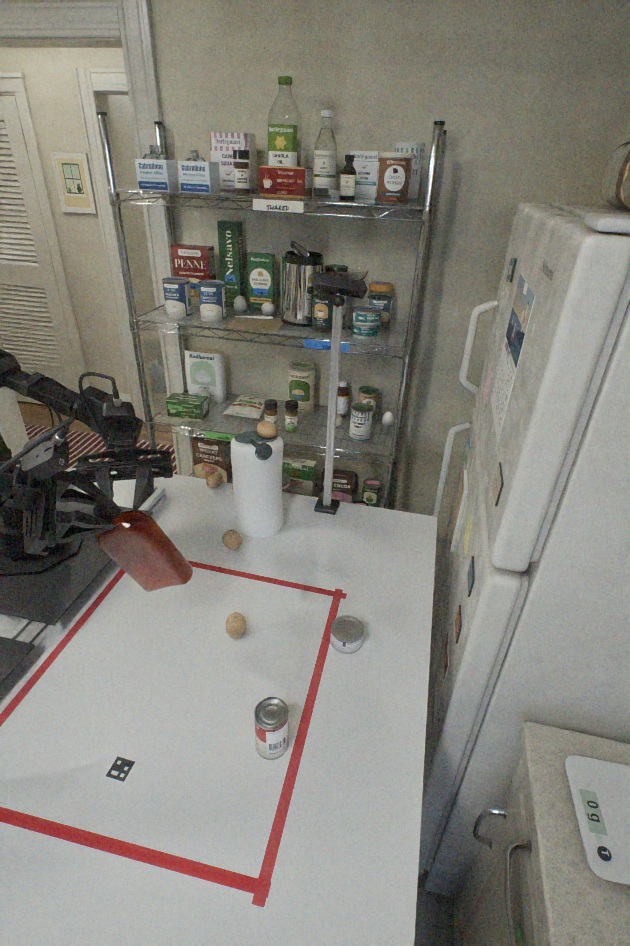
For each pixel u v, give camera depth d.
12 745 0.807
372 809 0.747
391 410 1.936
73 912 0.632
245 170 1.370
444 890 1.364
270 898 0.652
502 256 1.587
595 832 0.718
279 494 1.277
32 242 3.359
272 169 1.333
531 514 0.723
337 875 0.676
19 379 0.916
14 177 3.166
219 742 0.824
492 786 1.076
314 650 0.987
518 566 0.774
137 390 3.739
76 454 3.392
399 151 1.379
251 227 1.713
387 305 1.599
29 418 3.838
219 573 1.162
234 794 0.757
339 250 1.687
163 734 0.832
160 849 0.693
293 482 2.075
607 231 0.538
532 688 0.900
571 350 0.600
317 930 0.626
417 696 0.910
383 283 1.593
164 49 1.512
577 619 0.800
